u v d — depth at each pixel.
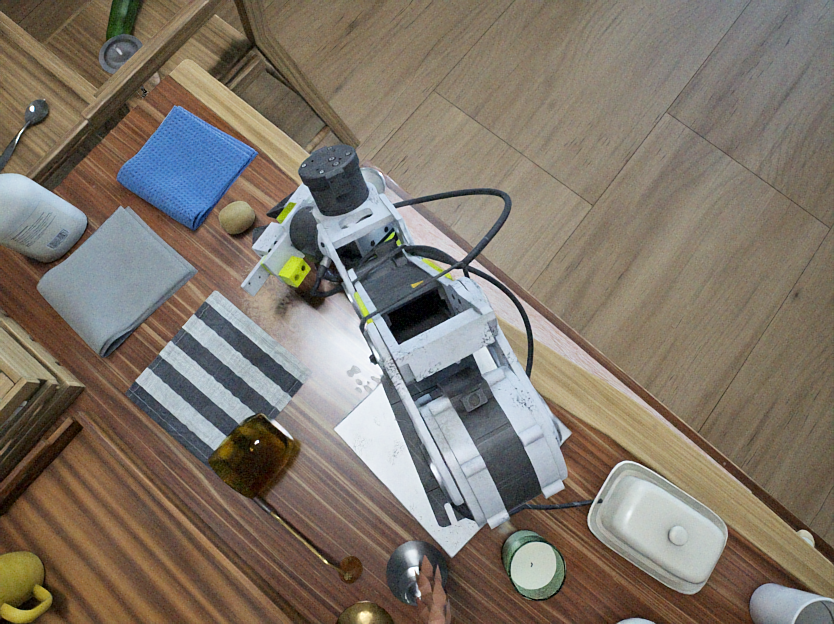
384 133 1.641
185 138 0.811
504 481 0.317
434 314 0.454
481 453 0.315
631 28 1.727
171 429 0.732
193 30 0.876
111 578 0.686
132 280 0.767
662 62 1.704
